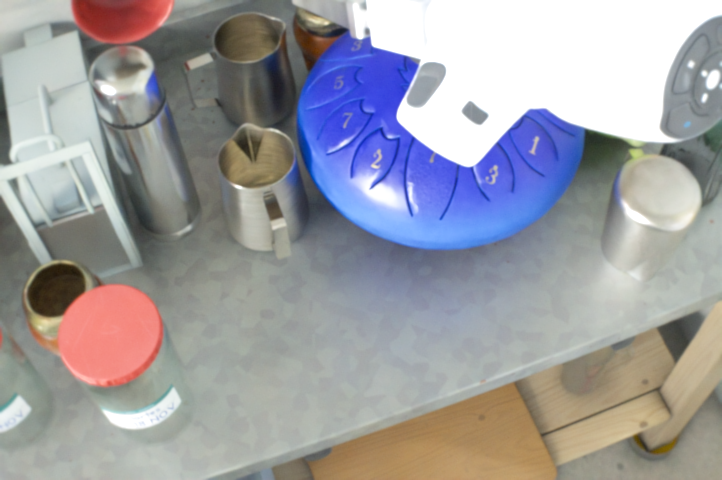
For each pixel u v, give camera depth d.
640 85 0.444
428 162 0.861
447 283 0.955
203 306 0.945
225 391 0.895
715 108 0.462
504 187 0.867
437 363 0.908
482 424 1.533
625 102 0.455
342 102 0.901
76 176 0.825
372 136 0.876
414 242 0.894
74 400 0.890
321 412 0.882
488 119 0.565
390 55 0.911
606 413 1.557
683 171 0.888
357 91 0.899
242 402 0.888
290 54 1.127
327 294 0.950
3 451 0.861
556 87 0.487
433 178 0.860
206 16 1.092
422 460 1.502
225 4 1.093
